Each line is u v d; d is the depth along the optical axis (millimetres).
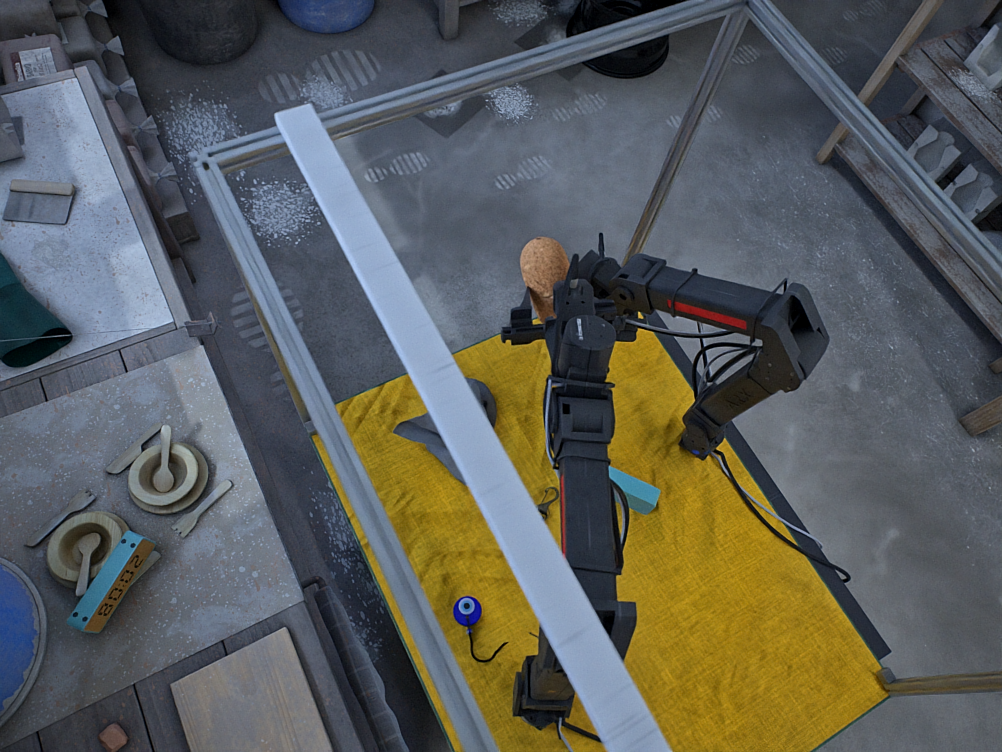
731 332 1095
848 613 1223
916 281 2702
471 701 504
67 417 1352
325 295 2407
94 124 1638
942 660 2125
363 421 1267
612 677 506
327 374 2289
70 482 1304
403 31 2954
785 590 1224
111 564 1186
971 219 2622
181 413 1379
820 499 2294
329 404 584
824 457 2358
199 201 2506
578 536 779
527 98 2876
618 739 490
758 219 2746
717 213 2736
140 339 1434
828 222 2776
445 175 2671
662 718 1119
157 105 2659
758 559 1241
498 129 2792
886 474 2356
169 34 2641
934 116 2851
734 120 2948
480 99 2846
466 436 568
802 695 1156
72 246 1504
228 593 1254
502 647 1137
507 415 1302
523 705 999
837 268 2688
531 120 2830
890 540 2262
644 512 1242
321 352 2319
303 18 2843
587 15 2880
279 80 2773
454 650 1127
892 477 2354
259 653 1205
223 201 659
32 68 2136
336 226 637
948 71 2421
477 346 1354
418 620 527
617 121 2877
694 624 1184
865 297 2646
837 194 2841
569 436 839
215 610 1241
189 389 1400
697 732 1117
